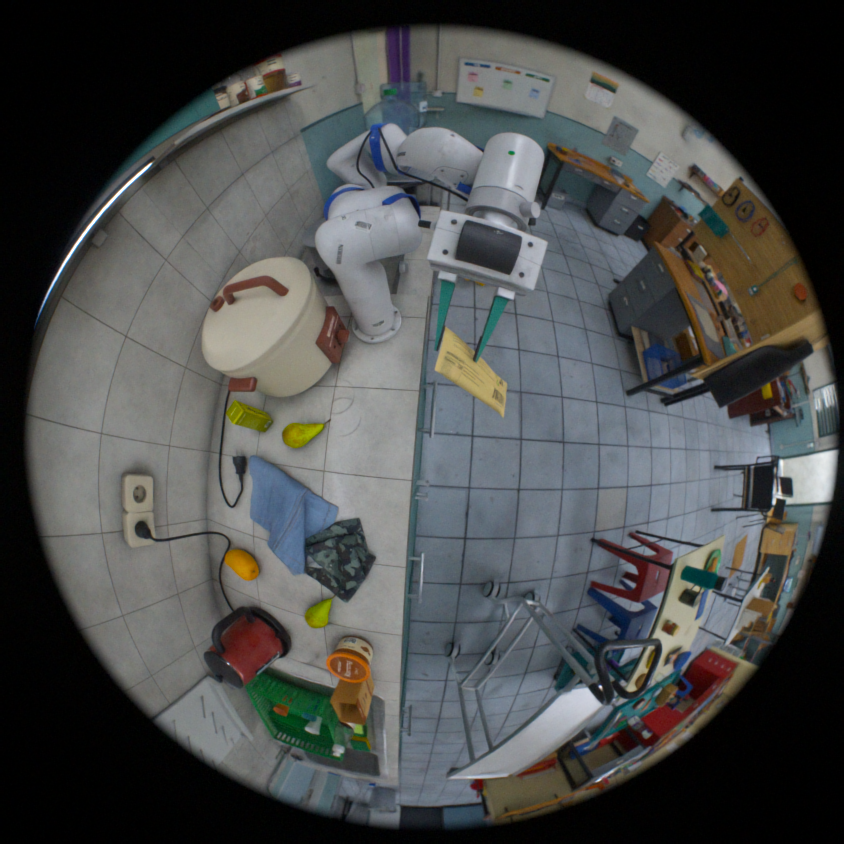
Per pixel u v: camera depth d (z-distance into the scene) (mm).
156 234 164
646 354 1266
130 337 206
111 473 181
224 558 418
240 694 304
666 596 531
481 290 1568
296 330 351
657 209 1337
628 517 1303
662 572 811
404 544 484
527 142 125
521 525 1300
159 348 295
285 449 513
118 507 187
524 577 1241
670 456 1384
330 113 411
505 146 134
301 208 658
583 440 1393
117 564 141
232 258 441
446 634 1166
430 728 946
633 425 1419
